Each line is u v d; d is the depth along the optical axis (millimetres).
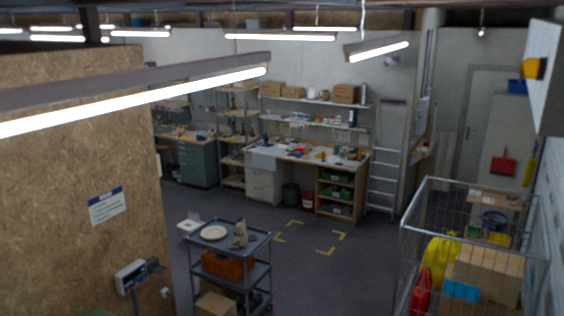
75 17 12397
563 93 1292
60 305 2682
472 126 6300
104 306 3016
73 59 2483
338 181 5489
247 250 3464
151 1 2501
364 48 2408
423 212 2917
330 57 5607
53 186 2502
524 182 4131
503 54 5791
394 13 7907
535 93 1708
